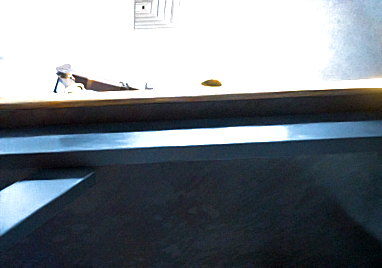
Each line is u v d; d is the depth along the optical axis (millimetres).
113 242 705
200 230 686
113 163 407
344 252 787
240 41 1914
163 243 718
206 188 585
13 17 1757
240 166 547
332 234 723
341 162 551
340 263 829
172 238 704
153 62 1986
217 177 565
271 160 540
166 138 411
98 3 1725
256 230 696
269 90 444
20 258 737
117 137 419
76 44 1882
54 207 357
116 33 1846
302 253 781
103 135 426
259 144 395
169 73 2045
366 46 1974
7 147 404
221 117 469
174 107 453
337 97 453
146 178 558
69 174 395
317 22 1853
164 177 558
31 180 386
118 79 2060
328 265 835
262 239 725
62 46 1887
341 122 437
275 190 598
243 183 580
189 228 678
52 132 441
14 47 1878
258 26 1854
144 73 2037
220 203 620
